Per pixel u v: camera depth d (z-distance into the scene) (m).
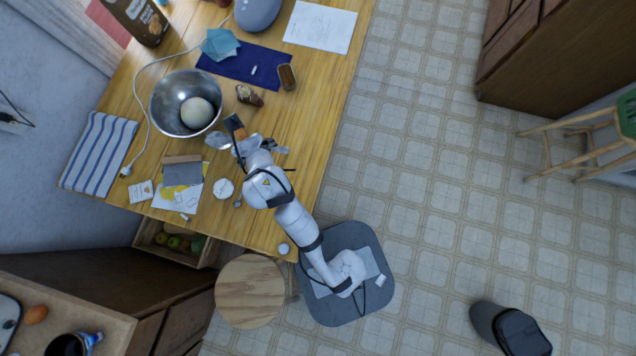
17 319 0.750
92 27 1.035
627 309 1.557
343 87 1.059
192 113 0.972
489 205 1.709
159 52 1.115
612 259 1.620
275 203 0.561
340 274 0.648
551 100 1.657
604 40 1.205
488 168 1.763
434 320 1.566
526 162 1.767
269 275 1.151
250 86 1.070
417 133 1.829
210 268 1.630
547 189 1.724
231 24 1.138
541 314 1.561
